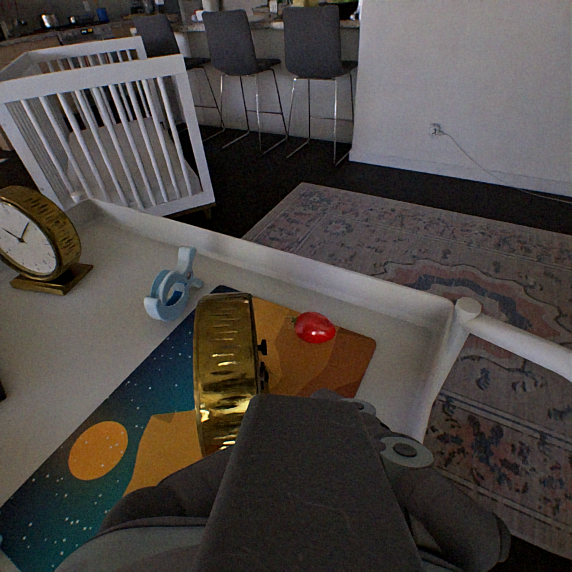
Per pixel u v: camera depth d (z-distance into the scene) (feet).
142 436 0.887
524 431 3.303
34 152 4.885
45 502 0.775
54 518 0.749
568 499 2.833
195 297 1.292
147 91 4.540
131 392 0.989
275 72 9.231
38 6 12.955
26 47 11.638
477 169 7.262
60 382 1.033
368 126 7.859
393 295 1.127
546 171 6.686
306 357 1.051
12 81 3.847
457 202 6.759
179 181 5.650
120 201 5.392
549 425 3.330
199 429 0.593
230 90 10.256
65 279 1.374
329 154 8.987
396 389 0.958
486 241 5.700
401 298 1.118
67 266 1.323
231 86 10.152
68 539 0.718
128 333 1.172
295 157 8.951
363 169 8.160
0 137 10.680
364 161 8.418
